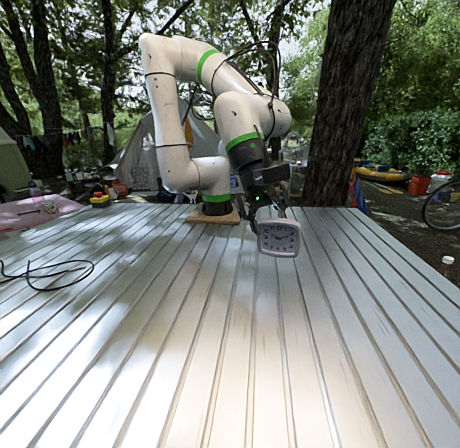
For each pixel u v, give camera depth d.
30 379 0.330
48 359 0.359
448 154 4.656
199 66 0.708
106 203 1.148
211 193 0.894
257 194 0.494
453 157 4.852
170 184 0.778
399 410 0.282
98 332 0.407
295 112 11.952
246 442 0.265
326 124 1.578
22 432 0.270
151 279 0.554
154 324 0.421
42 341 0.392
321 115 1.581
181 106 5.713
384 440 0.255
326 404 0.300
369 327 0.402
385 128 6.732
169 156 0.740
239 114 0.469
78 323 0.428
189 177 0.792
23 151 6.568
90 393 0.310
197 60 0.710
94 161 8.093
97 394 0.308
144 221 0.935
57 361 0.356
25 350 0.376
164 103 0.696
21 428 0.274
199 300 0.479
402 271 0.558
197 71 0.726
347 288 0.503
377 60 1.395
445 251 2.250
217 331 0.402
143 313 0.448
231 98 0.471
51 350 0.374
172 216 0.985
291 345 0.372
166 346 0.376
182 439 0.260
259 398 0.298
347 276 0.545
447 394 0.297
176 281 0.543
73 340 0.392
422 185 4.117
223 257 0.646
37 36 6.038
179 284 0.532
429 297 0.469
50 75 6.473
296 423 0.272
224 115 0.481
